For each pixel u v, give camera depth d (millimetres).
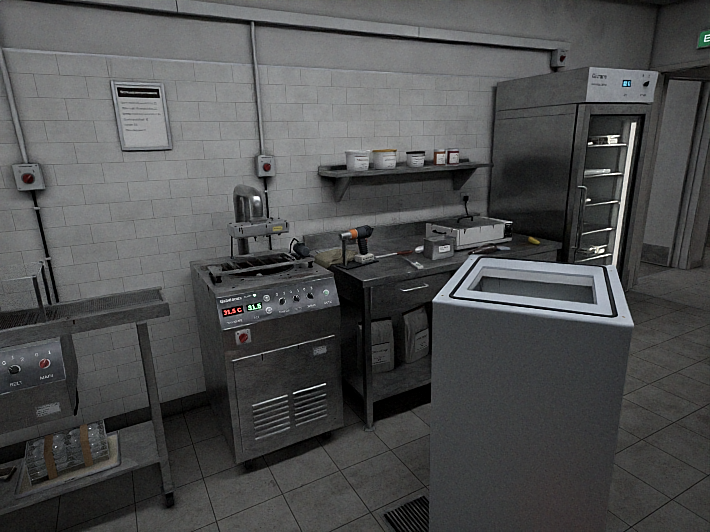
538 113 3056
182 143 2436
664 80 4334
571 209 2950
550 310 1360
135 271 2467
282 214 2798
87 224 2310
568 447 1411
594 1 3677
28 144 2126
